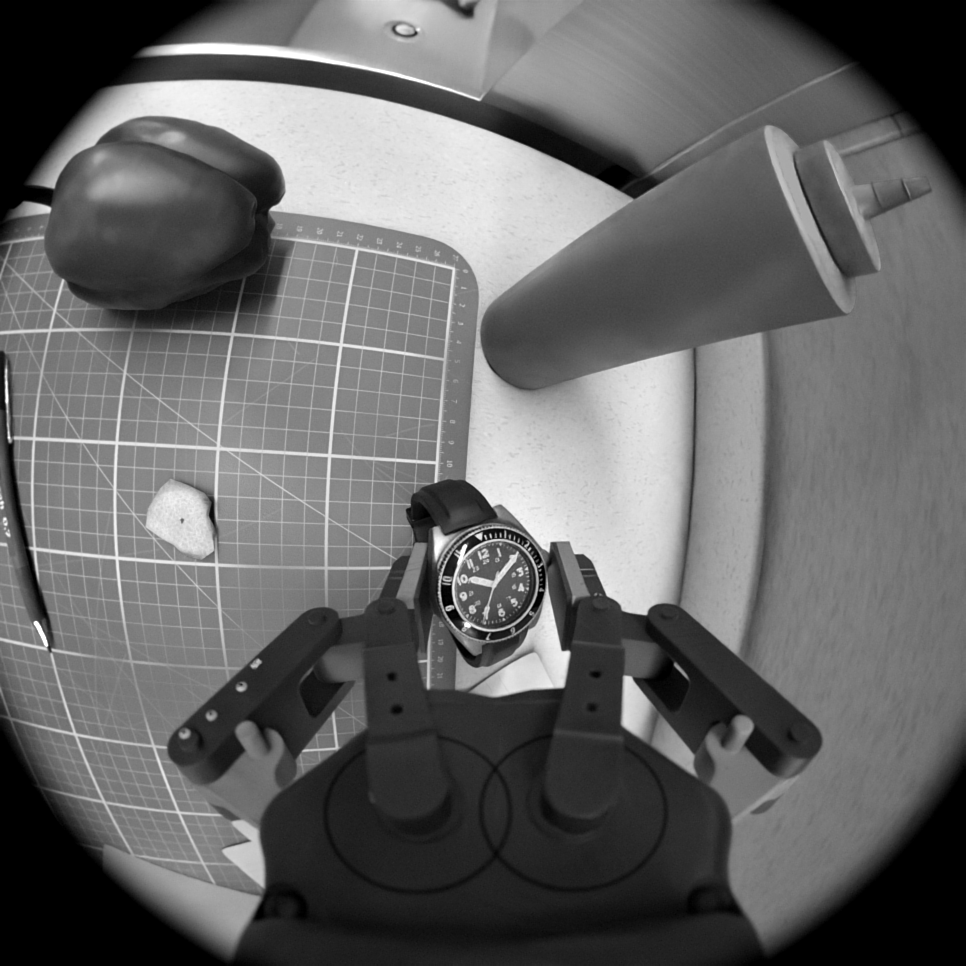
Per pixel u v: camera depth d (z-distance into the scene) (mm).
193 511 131
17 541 90
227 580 146
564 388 221
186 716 133
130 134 62
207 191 82
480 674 204
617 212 108
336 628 96
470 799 53
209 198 84
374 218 168
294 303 154
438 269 182
